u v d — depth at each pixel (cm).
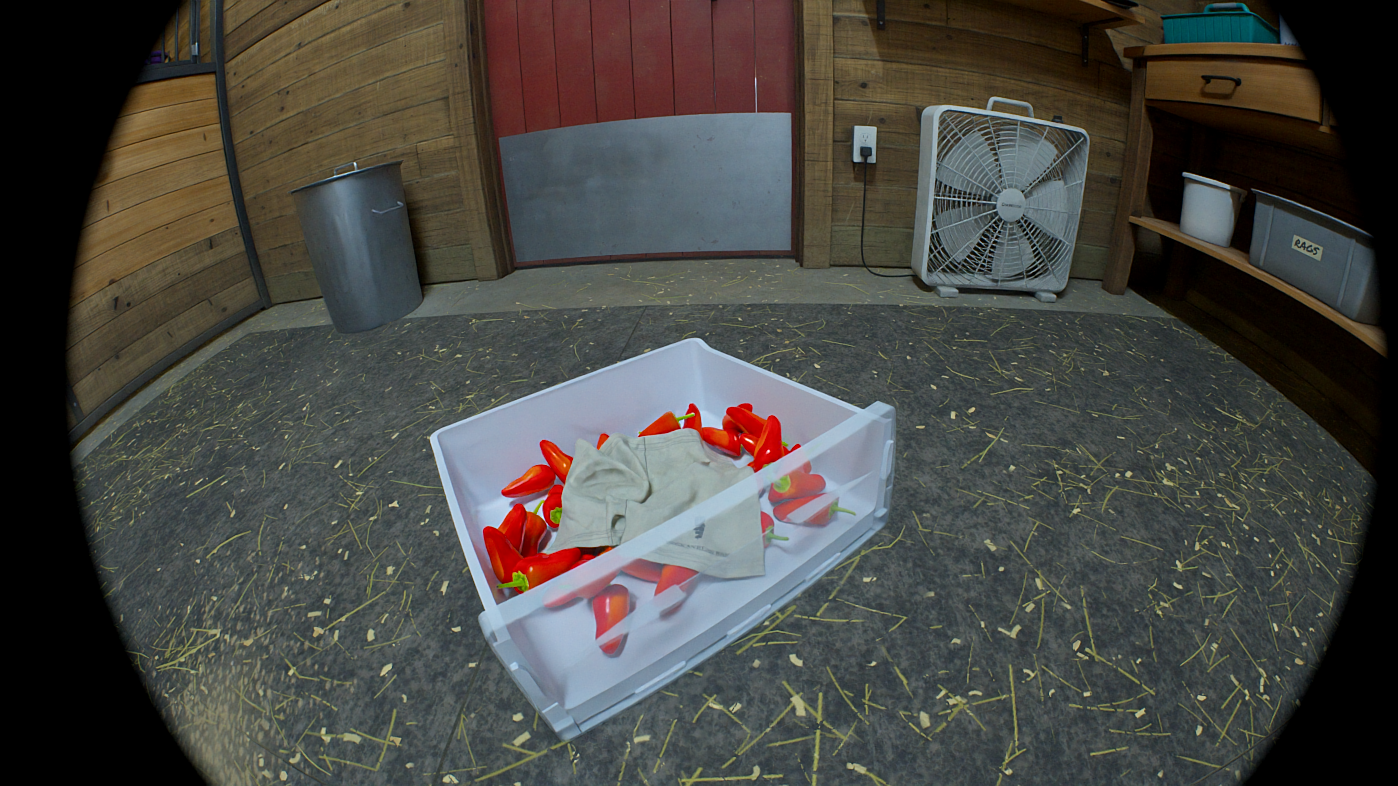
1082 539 52.0
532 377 97.1
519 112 143.6
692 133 147.2
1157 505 54.4
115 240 80.0
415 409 86.7
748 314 122.8
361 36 117.3
